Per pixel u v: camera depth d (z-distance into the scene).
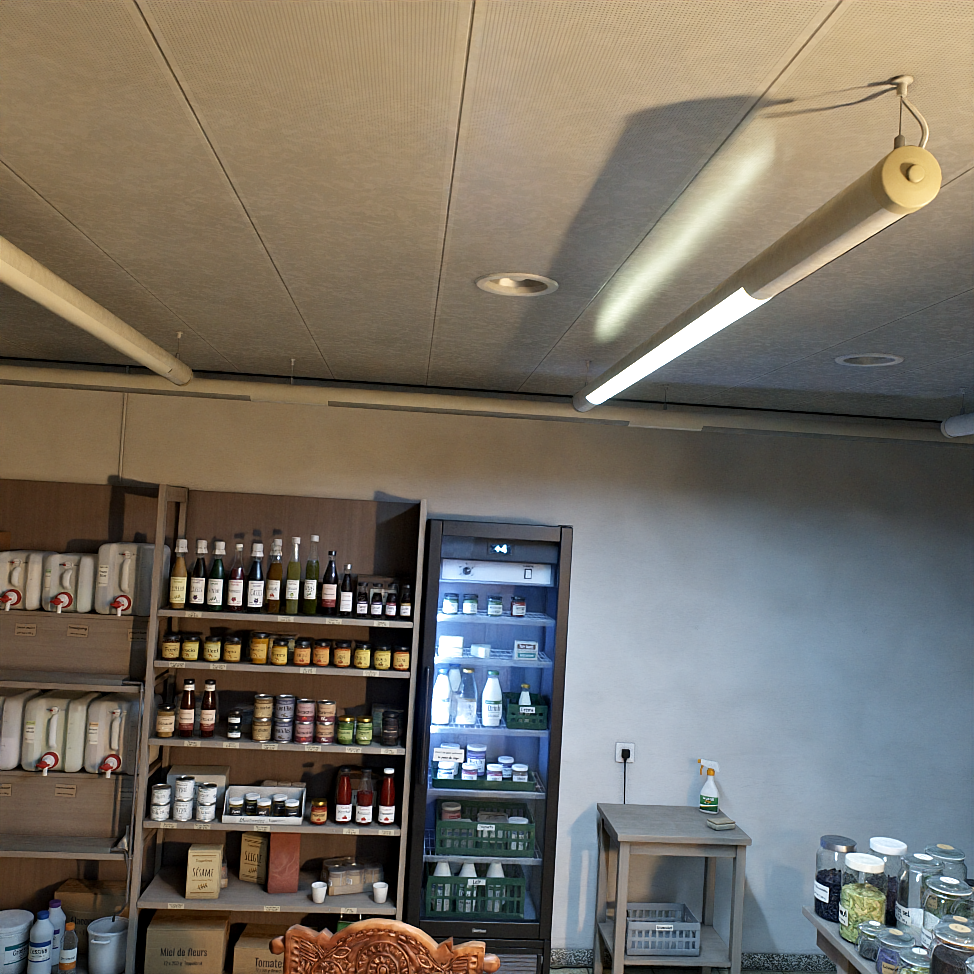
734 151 1.476
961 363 3.030
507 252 2.092
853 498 4.372
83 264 2.413
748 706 4.302
